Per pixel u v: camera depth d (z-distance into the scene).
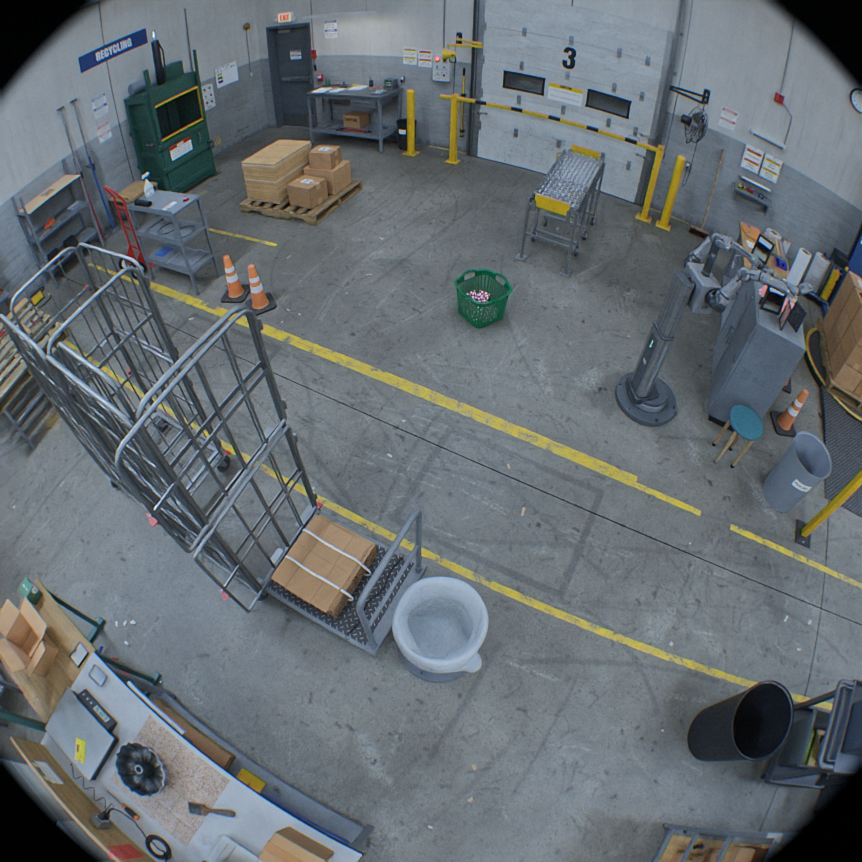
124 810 1.277
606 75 4.741
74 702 1.500
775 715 1.922
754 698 2.106
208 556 2.825
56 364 1.580
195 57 4.787
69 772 1.317
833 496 3.252
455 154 6.348
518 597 2.909
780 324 2.907
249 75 6.617
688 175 5.248
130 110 4.854
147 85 4.413
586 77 4.894
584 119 5.381
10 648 1.598
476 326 4.279
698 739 2.134
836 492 3.270
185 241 4.125
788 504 3.096
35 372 2.268
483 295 4.312
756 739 1.971
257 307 4.420
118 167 5.369
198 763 1.501
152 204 4.010
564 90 5.182
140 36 4.254
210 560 2.821
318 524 2.779
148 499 2.627
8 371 3.056
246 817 1.382
